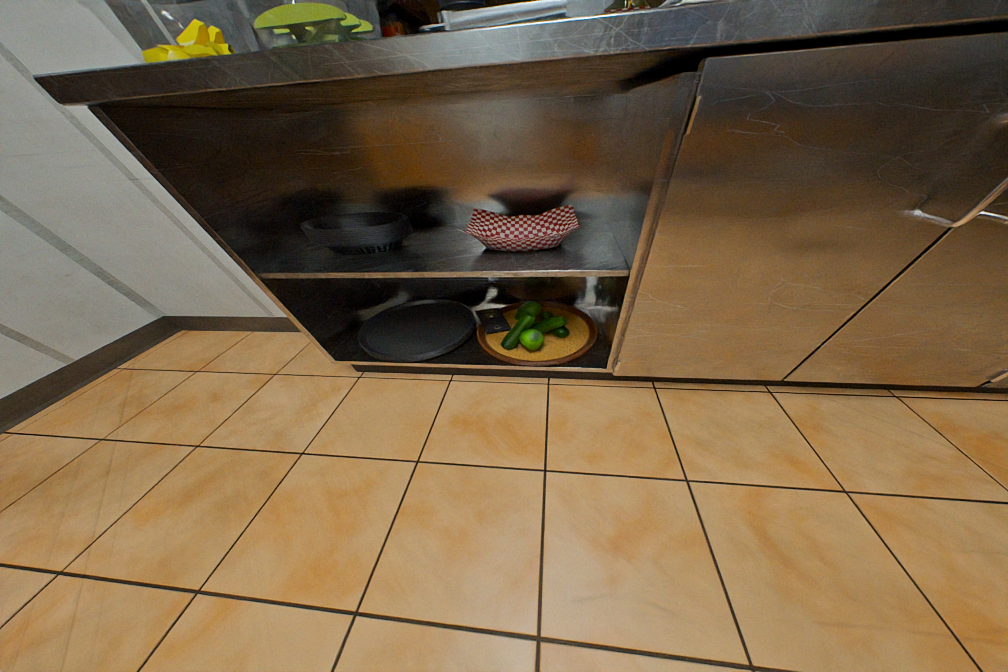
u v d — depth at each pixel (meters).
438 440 0.796
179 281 1.103
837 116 0.349
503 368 0.855
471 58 0.334
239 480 0.737
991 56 0.303
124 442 0.850
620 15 0.299
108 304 1.120
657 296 0.579
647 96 0.478
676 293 0.569
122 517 0.680
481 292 1.071
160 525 0.661
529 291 1.047
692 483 0.668
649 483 0.674
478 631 0.497
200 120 0.555
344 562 0.585
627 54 0.323
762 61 0.320
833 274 0.508
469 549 0.590
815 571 0.533
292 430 0.851
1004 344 0.593
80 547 0.634
